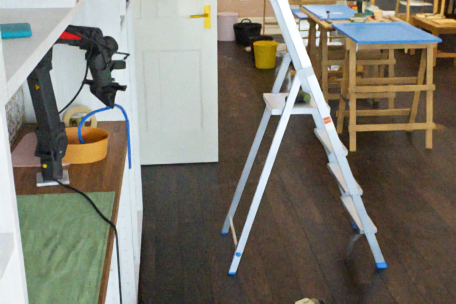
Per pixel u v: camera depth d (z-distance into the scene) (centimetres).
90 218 173.6
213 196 417.4
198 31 439.8
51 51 184.0
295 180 441.2
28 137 234.5
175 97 454.8
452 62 773.8
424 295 309.9
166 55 444.4
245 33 867.4
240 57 805.0
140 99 452.8
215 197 415.9
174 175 450.5
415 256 344.5
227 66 759.6
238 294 311.4
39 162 211.4
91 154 210.7
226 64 769.4
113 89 212.3
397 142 511.5
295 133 533.3
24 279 73.0
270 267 334.6
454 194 418.5
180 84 452.0
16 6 119.8
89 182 196.7
